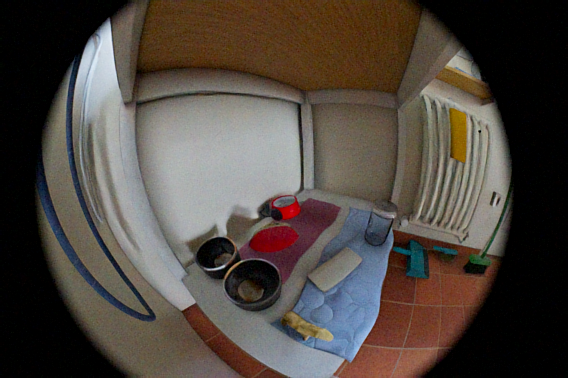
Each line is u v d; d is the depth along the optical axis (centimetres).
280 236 36.2
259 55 22.3
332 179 73.1
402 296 25.9
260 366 15.1
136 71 8.9
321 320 18.3
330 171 72.3
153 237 22.3
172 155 28.7
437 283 17.3
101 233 9.9
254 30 11.8
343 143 62.4
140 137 20.3
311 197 68.9
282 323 17.4
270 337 15.9
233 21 8.2
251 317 20.6
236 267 27.6
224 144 40.2
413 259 39.1
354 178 64.8
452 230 20.5
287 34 13.6
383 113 43.1
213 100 33.0
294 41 16.1
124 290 8.6
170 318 18.3
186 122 29.2
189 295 35.7
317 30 11.1
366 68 21.7
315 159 75.4
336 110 57.7
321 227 47.6
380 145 50.3
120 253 15.5
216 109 34.8
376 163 54.6
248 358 18.1
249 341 14.8
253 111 45.2
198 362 7.7
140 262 22.3
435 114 20.1
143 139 21.1
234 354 19.0
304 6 5.1
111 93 8.0
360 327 13.5
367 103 42.7
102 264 6.2
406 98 20.2
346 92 46.4
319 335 11.1
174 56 12.3
